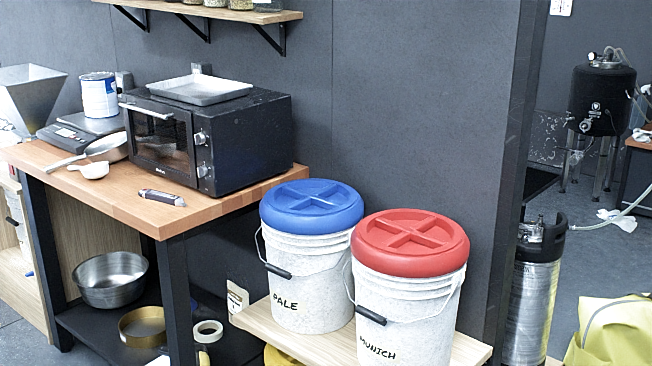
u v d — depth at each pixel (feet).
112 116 7.922
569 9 13.967
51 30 9.909
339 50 6.156
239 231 8.153
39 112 8.883
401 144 5.992
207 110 5.882
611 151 13.440
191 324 6.299
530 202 13.201
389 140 6.074
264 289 8.165
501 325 5.950
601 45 13.782
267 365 6.510
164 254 5.883
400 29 5.619
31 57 10.654
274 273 5.918
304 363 5.893
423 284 5.017
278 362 6.429
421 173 5.936
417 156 5.908
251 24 6.232
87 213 8.692
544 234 6.850
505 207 5.440
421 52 5.545
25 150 7.442
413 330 5.207
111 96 7.845
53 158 7.185
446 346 5.459
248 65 7.096
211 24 7.311
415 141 5.873
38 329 9.132
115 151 6.848
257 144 6.231
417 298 5.056
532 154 15.367
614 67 12.441
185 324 6.236
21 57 10.911
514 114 5.129
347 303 6.198
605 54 12.709
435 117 5.648
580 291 10.018
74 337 8.960
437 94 5.564
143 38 8.305
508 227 5.478
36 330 9.118
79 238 8.697
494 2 4.967
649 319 7.583
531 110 5.179
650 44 13.133
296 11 6.343
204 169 5.909
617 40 13.536
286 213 5.706
